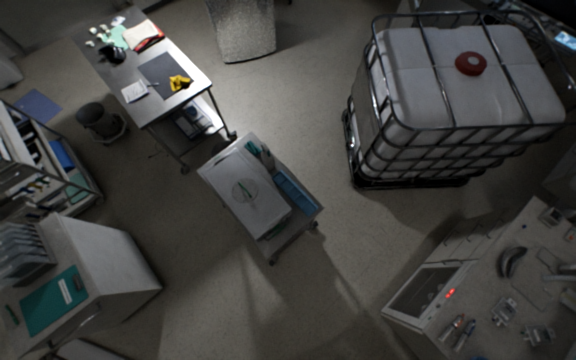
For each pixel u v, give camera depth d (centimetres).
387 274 223.9
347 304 214.8
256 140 178.9
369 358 200.0
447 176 224.5
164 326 209.1
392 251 231.5
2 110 195.0
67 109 295.1
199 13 358.9
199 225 241.6
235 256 230.4
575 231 146.6
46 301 135.8
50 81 311.6
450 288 148.4
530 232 149.1
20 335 130.0
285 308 213.9
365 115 198.0
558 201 241.3
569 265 136.1
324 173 262.0
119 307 172.6
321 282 221.6
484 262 142.7
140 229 240.3
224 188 151.2
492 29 179.8
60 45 335.6
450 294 143.1
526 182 257.1
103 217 245.0
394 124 158.6
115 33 215.4
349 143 268.0
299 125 285.0
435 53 170.9
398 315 171.3
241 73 315.2
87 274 141.3
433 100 155.7
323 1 367.8
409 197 251.5
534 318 131.9
